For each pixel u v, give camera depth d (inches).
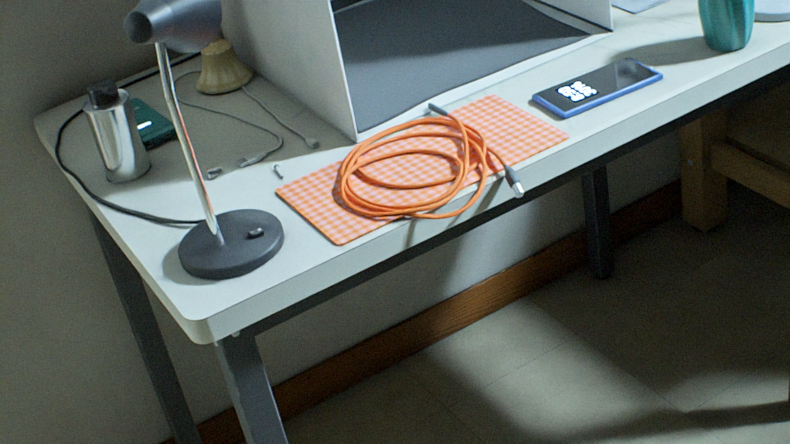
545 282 91.36
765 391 77.13
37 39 62.13
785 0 58.30
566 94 53.86
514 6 64.28
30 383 70.67
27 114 63.60
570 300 89.41
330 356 83.08
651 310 86.69
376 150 52.78
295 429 81.95
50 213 66.86
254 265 46.09
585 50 58.45
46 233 67.23
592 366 82.49
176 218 50.81
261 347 79.40
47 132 61.01
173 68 65.32
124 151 53.61
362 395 83.95
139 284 68.37
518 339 86.46
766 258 89.64
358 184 50.45
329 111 55.22
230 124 57.85
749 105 93.11
